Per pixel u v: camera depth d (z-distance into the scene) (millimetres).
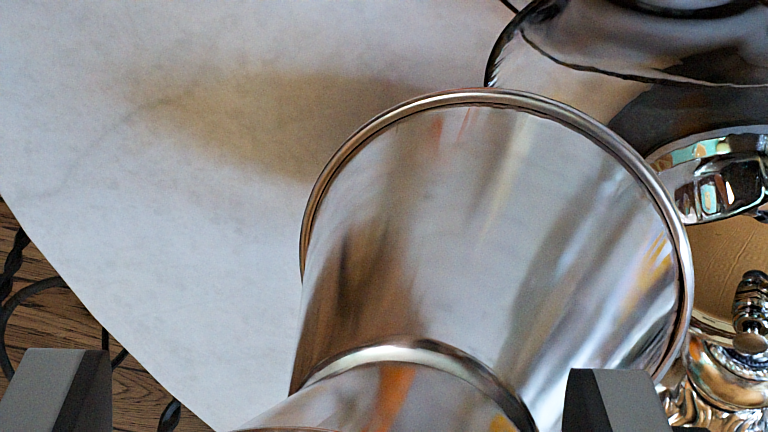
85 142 429
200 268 458
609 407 126
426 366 135
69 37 401
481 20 364
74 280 477
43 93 419
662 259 170
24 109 425
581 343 150
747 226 336
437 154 165
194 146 420
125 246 459
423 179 161
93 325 1770
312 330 150
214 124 411
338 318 146
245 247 446
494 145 165
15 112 427
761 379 383
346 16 373
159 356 496
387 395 123
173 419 1302
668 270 171
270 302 462
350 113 396
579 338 150
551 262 153
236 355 485
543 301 148
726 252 340
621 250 162
